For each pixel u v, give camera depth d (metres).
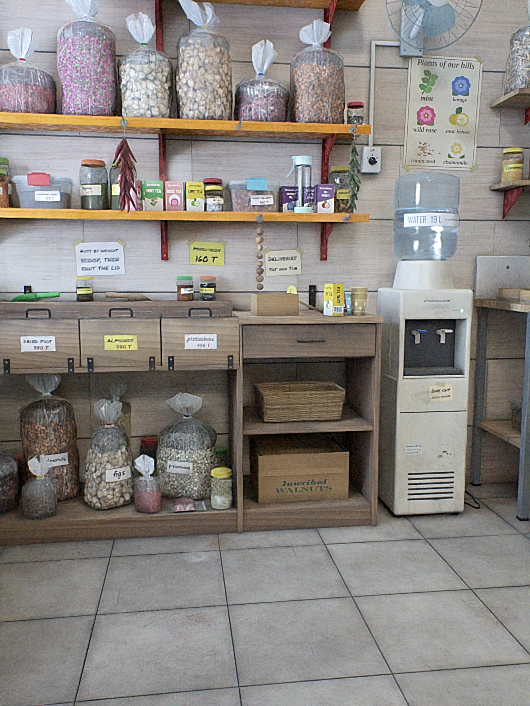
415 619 1.959
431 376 2.671
